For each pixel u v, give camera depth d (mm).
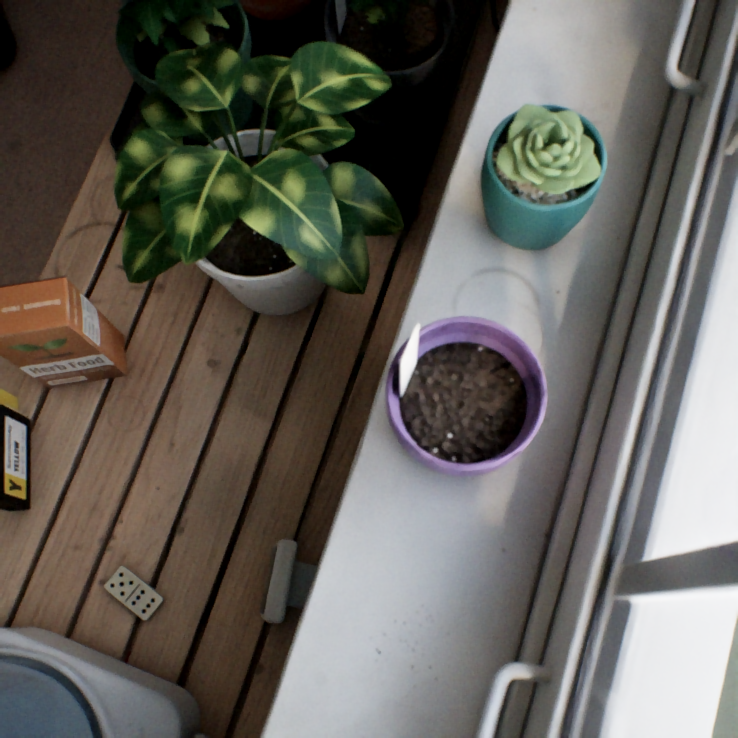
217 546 655
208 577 649
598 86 523
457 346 423
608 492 386
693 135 455
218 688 629
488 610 445
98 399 685
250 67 559
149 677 604
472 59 761
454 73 753
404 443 396
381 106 691
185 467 671
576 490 438
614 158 510
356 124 742
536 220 445
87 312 606
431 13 675
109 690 561
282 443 675
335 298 705
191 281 710
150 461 672
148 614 635
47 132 1448
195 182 490
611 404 451
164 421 680
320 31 766
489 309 487
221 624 641
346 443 675
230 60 522
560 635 395
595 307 487
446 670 438
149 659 635
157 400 685
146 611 635
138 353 694
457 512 458
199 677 631
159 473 670
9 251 1393
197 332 699
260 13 755
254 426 679
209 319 701
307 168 495
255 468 671
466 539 454
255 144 629
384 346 695
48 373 654
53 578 650
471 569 450
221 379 689
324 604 446
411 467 464
